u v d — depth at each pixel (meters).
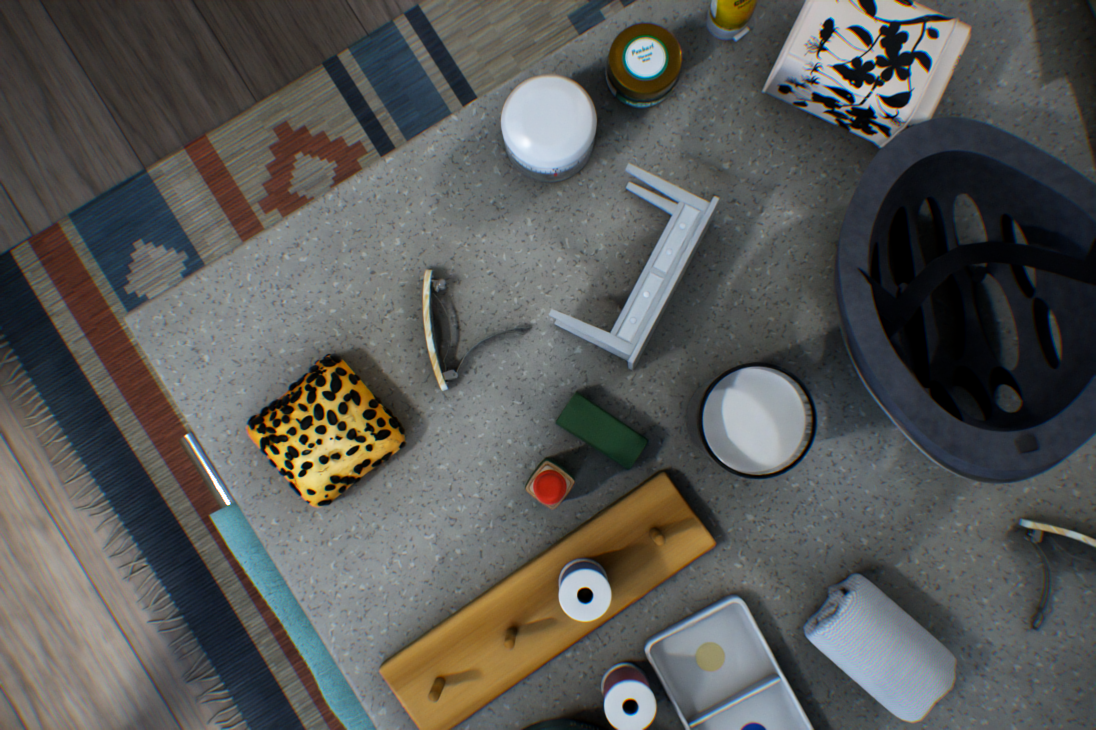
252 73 1.765
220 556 1.735
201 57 1.767
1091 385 0.708
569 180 0.834
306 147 1.756
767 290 0.829
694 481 0.825
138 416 1.744
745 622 0.817
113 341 1.749
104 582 1.740
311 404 0.784
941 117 0.832
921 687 0.763
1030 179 0.741
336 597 0.825
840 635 0.766
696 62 0.836
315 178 1.754
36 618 1.740
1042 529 0.803
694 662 0.818
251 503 0.829
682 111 0.835
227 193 1.755
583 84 0.837
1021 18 0.834
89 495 1.745
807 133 0.833
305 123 1.757
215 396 0.832
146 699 1.733
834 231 0.830
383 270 0.833
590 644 0.822
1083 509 0.821
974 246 0.713
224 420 0.831
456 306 0.832
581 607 0.750
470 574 0.825
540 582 0.808
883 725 0.817
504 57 1.757
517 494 0.826
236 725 1.725
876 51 0.757
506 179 0.835
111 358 1.748
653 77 0.796
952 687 0.818
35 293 1.753
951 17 0.762
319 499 0.799
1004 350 0.826
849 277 0.714
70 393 1.747
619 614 0.822
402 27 1.761
